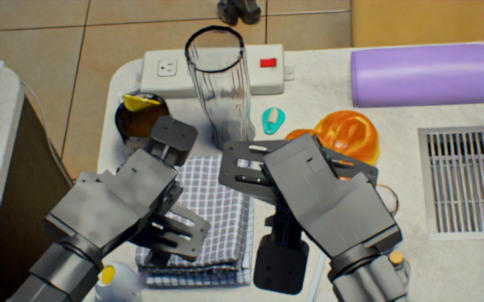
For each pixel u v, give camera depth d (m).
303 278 0.766
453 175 1.257
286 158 0.689
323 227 0.658
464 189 1.174
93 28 2.472
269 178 0.700
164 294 1.137
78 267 0.727
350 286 0.640
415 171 1.199
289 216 0.764
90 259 0.734
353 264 0.642
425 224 1.151
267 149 0.850
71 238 0.736
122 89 1.345
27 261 1.405
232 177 0.810
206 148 1.262
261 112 1.288
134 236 0.880
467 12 1.694
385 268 0.645
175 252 0.881
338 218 0.658
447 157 1.206
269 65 1.298
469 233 1.135
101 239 0.741
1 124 1.332
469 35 1.658
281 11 2.426
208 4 2.474
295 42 2.355
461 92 1.234
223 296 1.125
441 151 1.283
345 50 1.338
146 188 0.774
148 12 2.484
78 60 2.411
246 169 0.810
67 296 0.716
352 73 1.250
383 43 1.685
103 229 0.746
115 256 1.177
